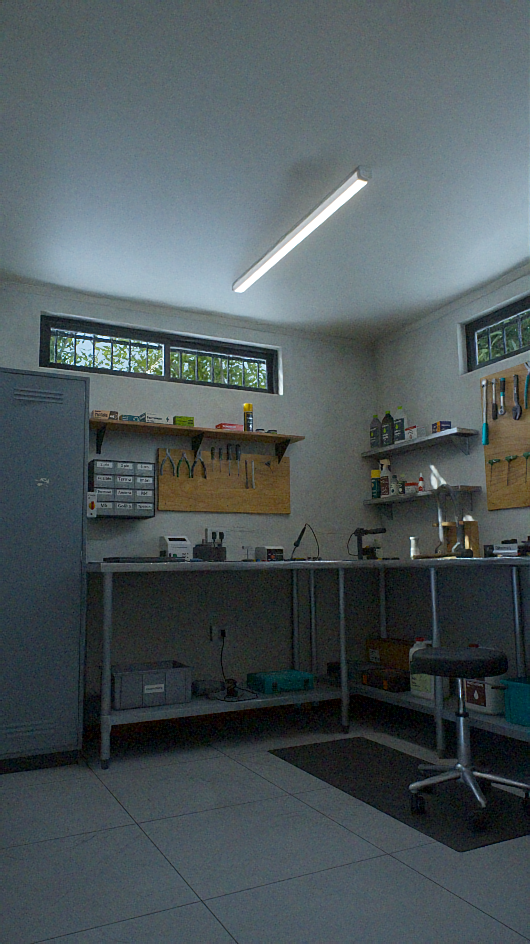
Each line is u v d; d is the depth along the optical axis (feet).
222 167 8.414
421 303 12.882
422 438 12.812
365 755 10.085
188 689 10.683
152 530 12.351
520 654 10.823
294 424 14.019
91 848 6.904
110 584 9.956
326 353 14.618
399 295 12.485
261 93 7.108
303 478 13.950
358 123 7.611
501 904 5.656
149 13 6.063
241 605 12.957
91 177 8.590
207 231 10.011
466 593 12.297
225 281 11.771
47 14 6.059
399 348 14.426
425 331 13.685
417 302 12.830
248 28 6.247
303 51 6.536
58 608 9.977
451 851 6.713
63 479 10.250
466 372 12.821
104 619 9.874
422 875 6.204
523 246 10.620
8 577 9.720
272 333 14.062
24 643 9.704
